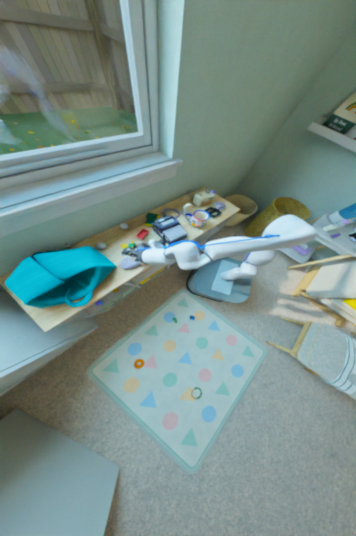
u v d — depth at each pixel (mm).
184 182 801
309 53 585
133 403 841
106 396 842
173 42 326
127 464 738
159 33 329
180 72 364
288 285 1407
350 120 781
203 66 385
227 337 1090
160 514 684
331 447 897
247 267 712
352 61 676
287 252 1371
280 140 1049
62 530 493
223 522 702
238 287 995
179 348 1007
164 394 881
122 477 717
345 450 901
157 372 925
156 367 937
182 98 420
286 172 1175
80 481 619
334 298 1002
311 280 1296
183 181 786
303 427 920
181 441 801
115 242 669
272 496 766
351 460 883
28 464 598
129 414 819
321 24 506
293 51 527
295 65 591
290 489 788
